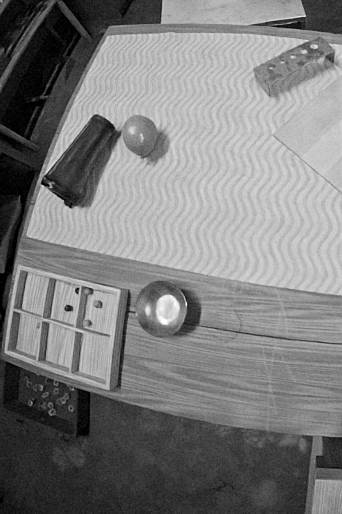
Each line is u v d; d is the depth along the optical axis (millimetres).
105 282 380
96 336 343
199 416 353
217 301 396
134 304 379
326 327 404
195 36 499
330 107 482
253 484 962
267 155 453
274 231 426
